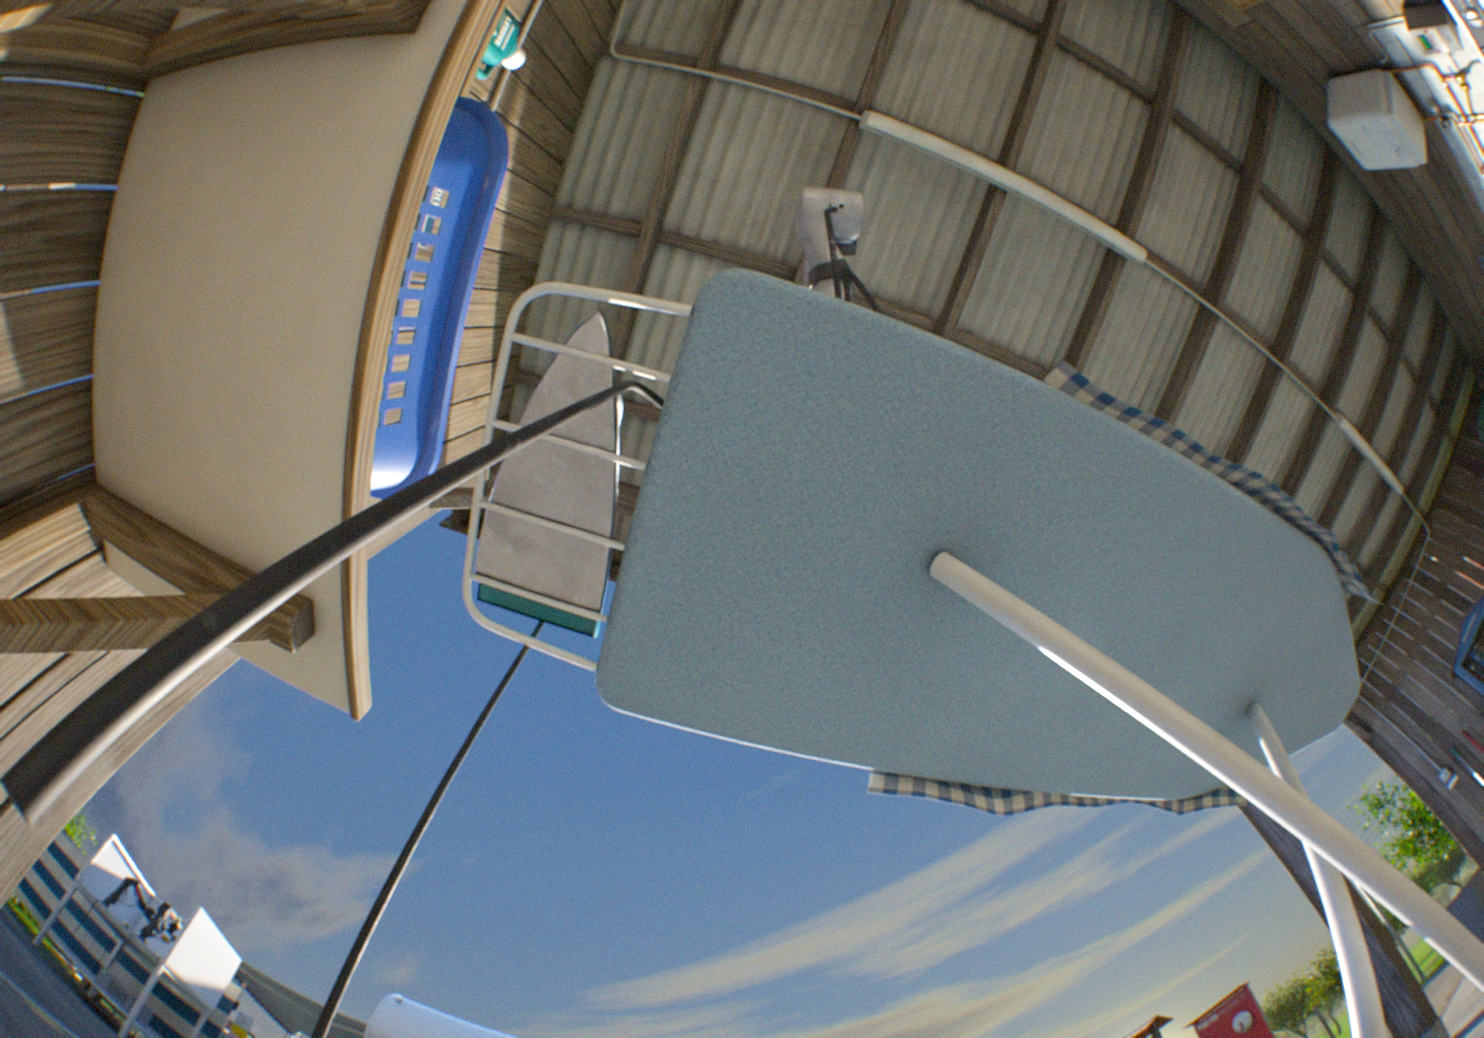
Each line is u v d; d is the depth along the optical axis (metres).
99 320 0.342
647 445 2.402
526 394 2.320
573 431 0.403
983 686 0.468
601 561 0.437
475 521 0.420
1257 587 0.441
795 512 0.413
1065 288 2.005
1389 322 1.759
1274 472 2.285
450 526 2.410
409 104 0.315
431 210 0.515
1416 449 2.086
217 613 0.061
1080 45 1.507
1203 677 0.477
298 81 0.291
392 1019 2.852
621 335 2.034
